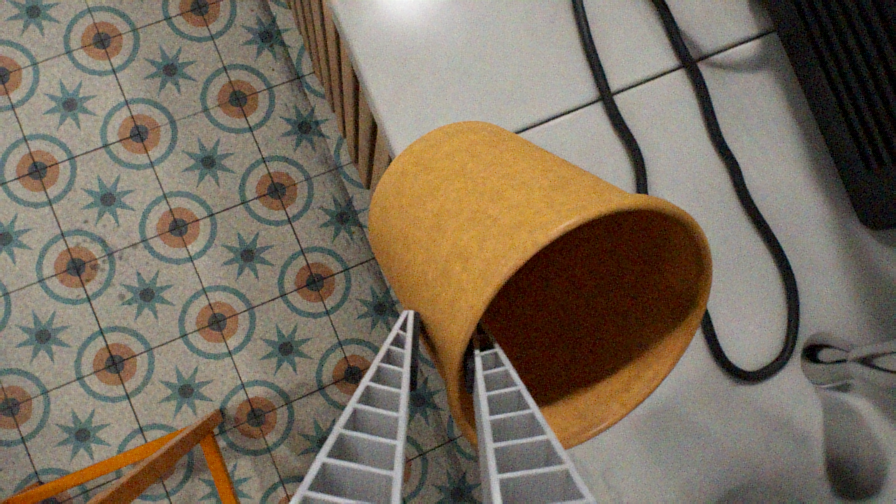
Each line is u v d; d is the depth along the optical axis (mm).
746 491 430
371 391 156
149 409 1263
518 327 252
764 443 447
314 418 1300
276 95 1343
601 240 238
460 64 442
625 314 231
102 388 1255
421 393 1331
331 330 1318
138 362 1267
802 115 471
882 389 393
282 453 1287
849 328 462
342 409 1308
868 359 398
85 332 1259
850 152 445
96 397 1252
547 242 161
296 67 1353
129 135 1300
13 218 1259
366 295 1333
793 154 467
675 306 215
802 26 437
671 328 216
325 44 911
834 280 463
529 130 445
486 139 218
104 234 1278
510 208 179
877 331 464
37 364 1243
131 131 1301
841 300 463
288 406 1296
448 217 192
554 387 230
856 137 435
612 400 221
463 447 1333
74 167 1282
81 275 1267
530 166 196
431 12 442
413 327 188
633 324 228
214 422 1191
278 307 1309
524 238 168
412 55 438
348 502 118
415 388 170
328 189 1341
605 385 225
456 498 1323
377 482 127
